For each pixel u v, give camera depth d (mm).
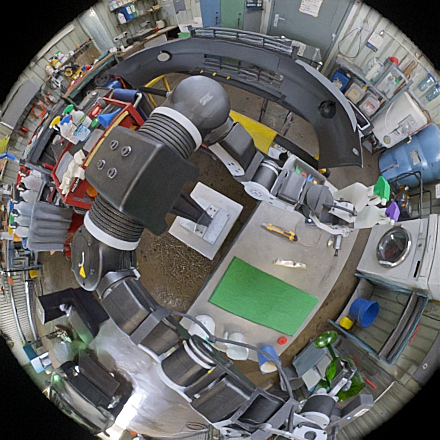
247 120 727
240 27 767
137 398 1035
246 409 88
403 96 476
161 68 744
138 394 1059
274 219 523
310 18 445
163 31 958
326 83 422
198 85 171
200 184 926
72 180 534
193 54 653
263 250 512
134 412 917
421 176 709
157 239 1360
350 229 272
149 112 891
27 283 989
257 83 731
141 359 1186
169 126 172
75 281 1290
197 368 131
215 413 76
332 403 73
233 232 1366
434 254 410
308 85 557
